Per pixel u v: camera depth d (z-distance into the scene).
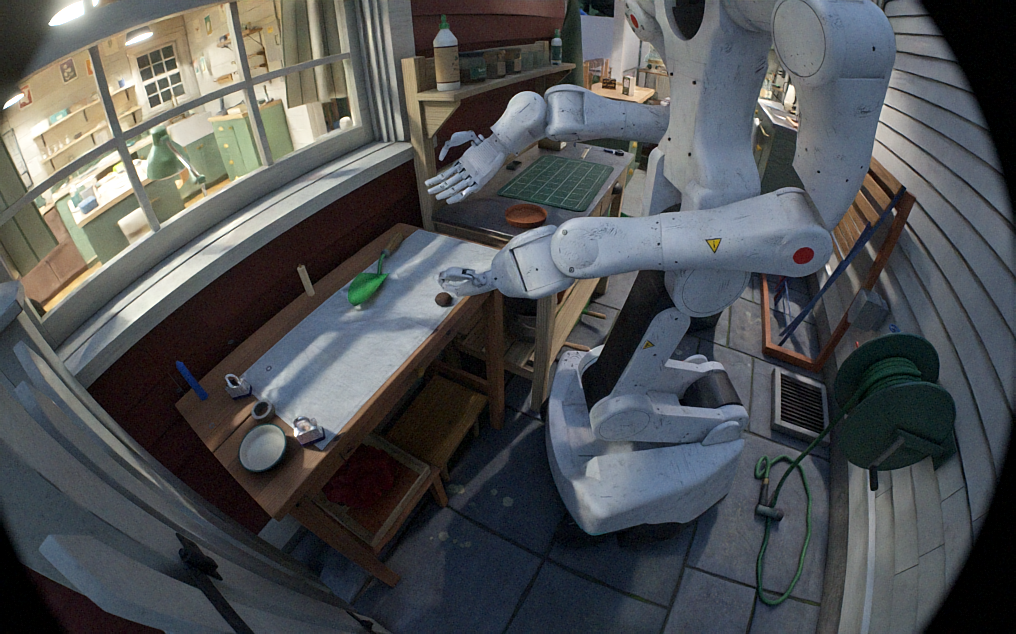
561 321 1.518
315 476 0.535
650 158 0.618
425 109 0.909
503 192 1.203
